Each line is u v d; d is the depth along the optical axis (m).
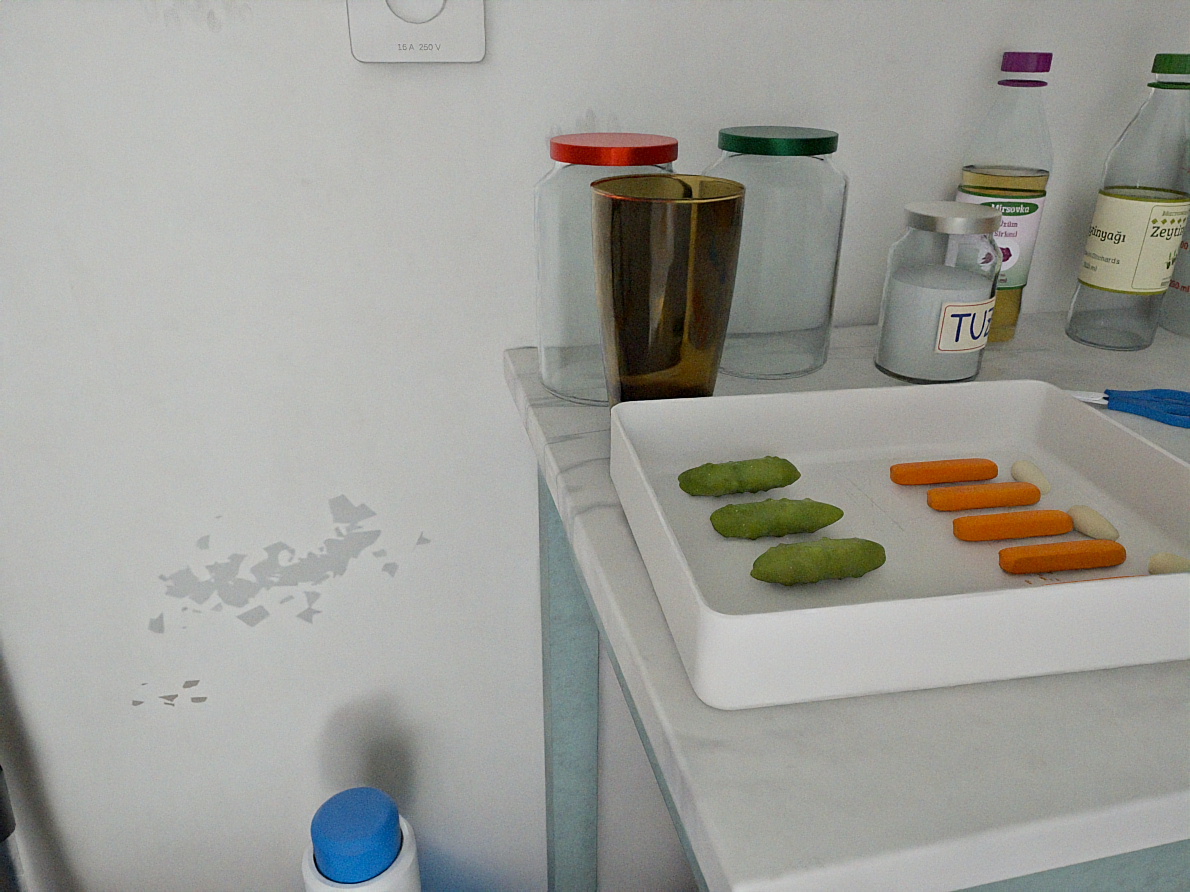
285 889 0.888
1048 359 0.689
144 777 0.794
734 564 0.418
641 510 0.411
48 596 0.702
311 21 0.579
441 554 0.768
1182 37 0.726
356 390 0.690
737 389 0.627
